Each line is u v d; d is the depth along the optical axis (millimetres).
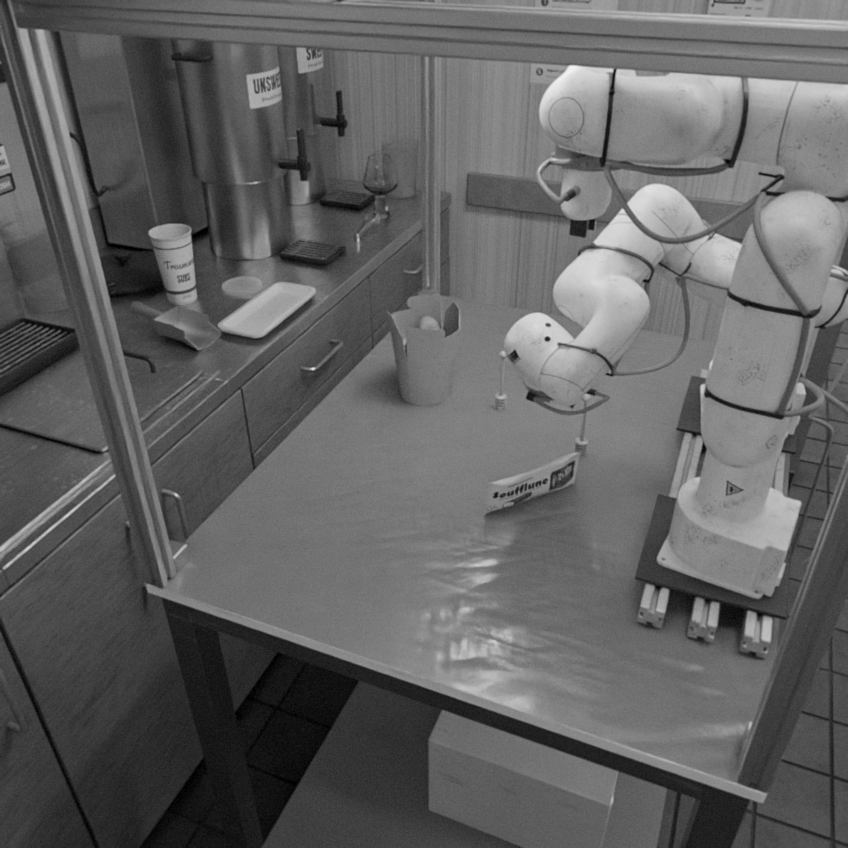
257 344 1631
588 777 1319
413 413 1381
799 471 2745
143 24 623
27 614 1156
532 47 522
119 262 1913
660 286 2376
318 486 1214
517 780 1340
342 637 970
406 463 1261
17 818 1226
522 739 1378
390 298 2159
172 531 1447
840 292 1050
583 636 969
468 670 928
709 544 969
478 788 1398
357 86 2412
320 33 572
